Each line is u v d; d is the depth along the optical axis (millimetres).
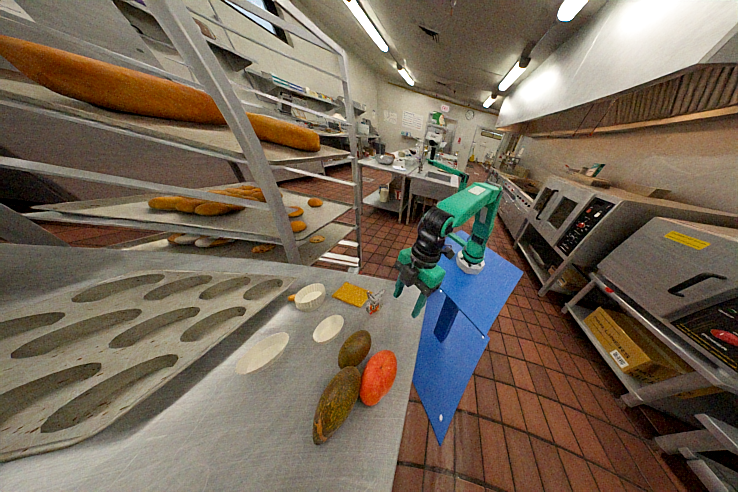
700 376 1070
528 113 2634
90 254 632
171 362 437
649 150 2093
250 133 544
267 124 805
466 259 897
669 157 1932
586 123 2817
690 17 1084
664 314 1138
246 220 873
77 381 431
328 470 358
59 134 1584
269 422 387
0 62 1475
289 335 488
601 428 1213
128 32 1715
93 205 815
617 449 1173
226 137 768
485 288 823
